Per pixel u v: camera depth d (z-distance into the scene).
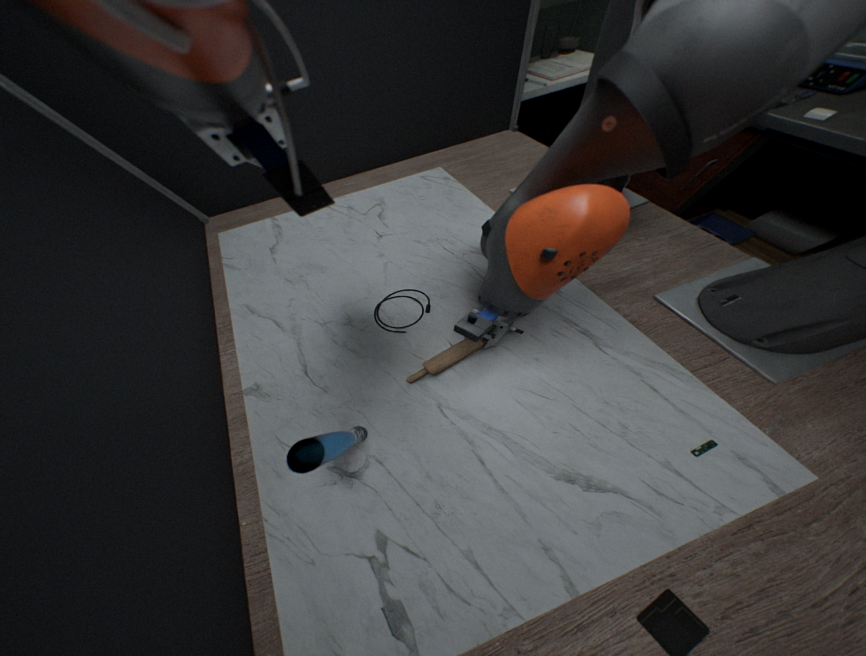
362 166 0.776
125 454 0.290
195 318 0.500
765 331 0.371
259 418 0.427
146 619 0.236
